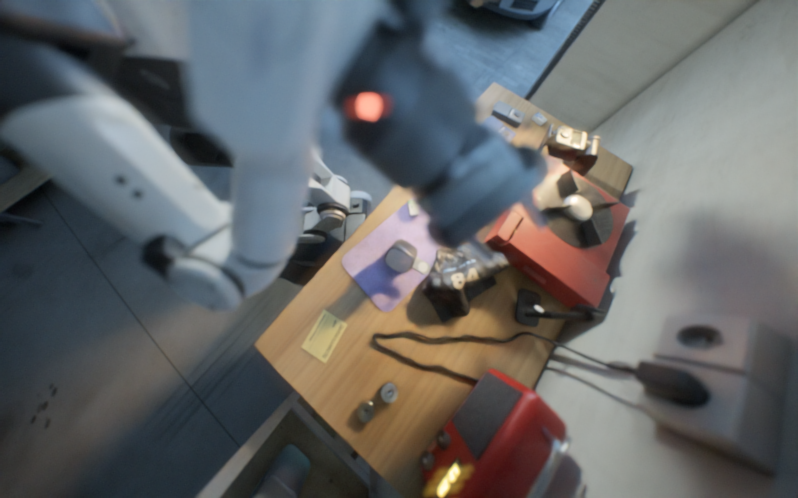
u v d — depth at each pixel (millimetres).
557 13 2382
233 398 1114
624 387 306
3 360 1115
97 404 1074
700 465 206
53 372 1109
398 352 440
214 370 1151
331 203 766
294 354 436
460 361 443
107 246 1340
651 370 240
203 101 94
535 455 271
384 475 378
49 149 140
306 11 73
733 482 185
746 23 597
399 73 96
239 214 170
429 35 101
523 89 1932
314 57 83
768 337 207
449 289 434
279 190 155
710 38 717
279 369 426
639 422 267
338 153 1621
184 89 279
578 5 2465
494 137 127
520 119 628
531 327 468
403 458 388
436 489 294
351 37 93
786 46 431
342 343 446
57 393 1080
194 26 76
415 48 95
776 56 437
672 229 400
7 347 1136
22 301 1215
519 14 1891
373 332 455
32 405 1058
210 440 1052
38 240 1335
